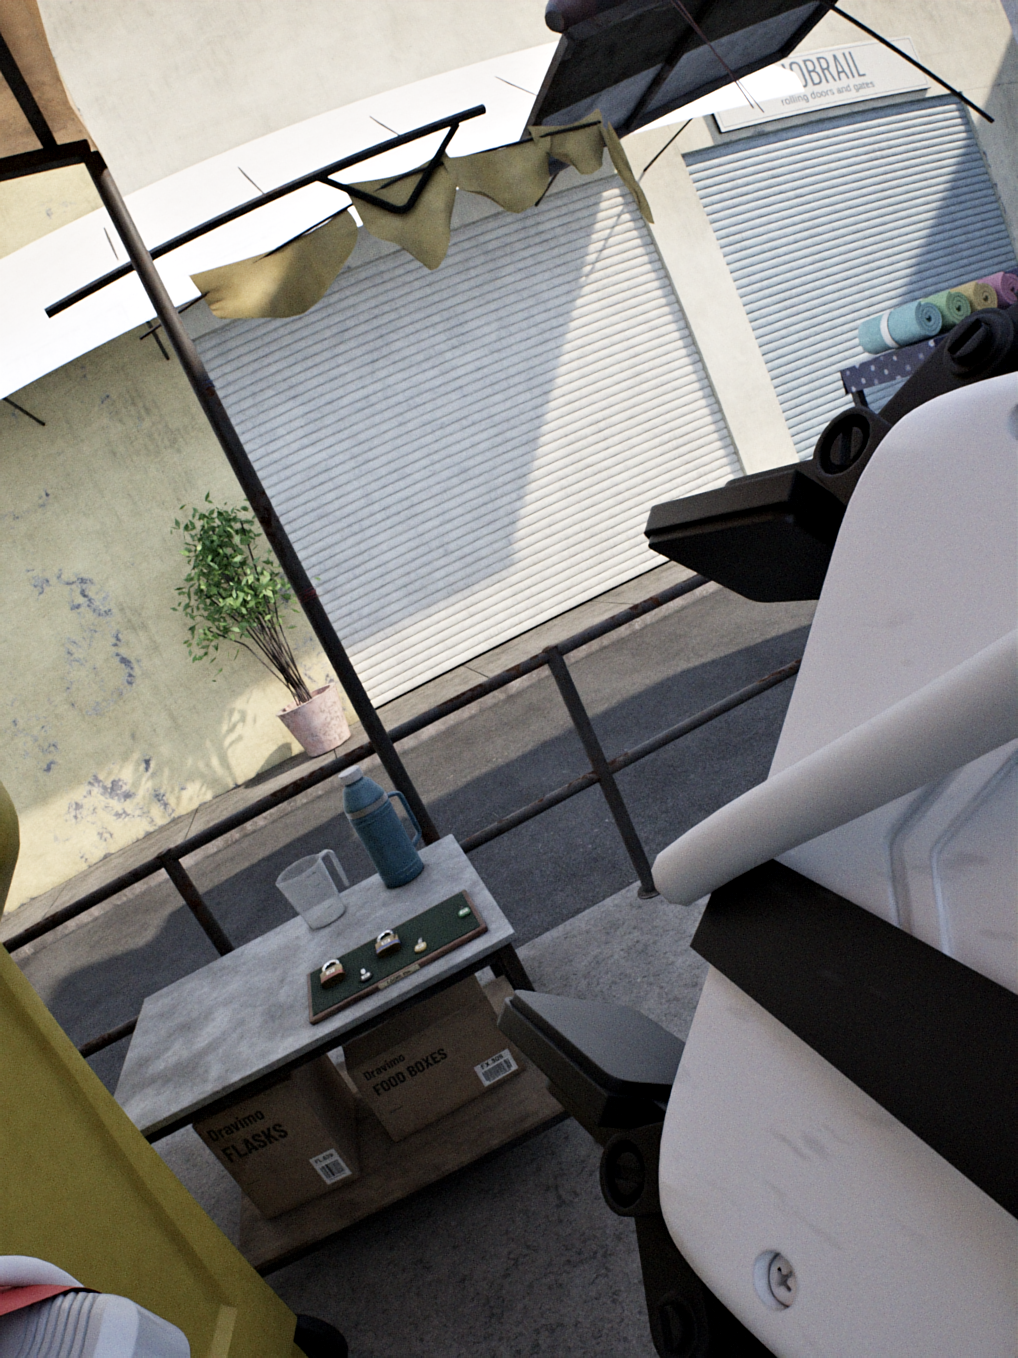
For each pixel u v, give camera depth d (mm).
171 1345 139
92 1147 1058
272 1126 1609
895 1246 58
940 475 72
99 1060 3156
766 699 3472
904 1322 55
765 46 2715
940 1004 57
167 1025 1767
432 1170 1618
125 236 1602
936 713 55
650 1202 103
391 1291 1540
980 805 62
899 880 68
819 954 70
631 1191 108
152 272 1641
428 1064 1715
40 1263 157
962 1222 54
